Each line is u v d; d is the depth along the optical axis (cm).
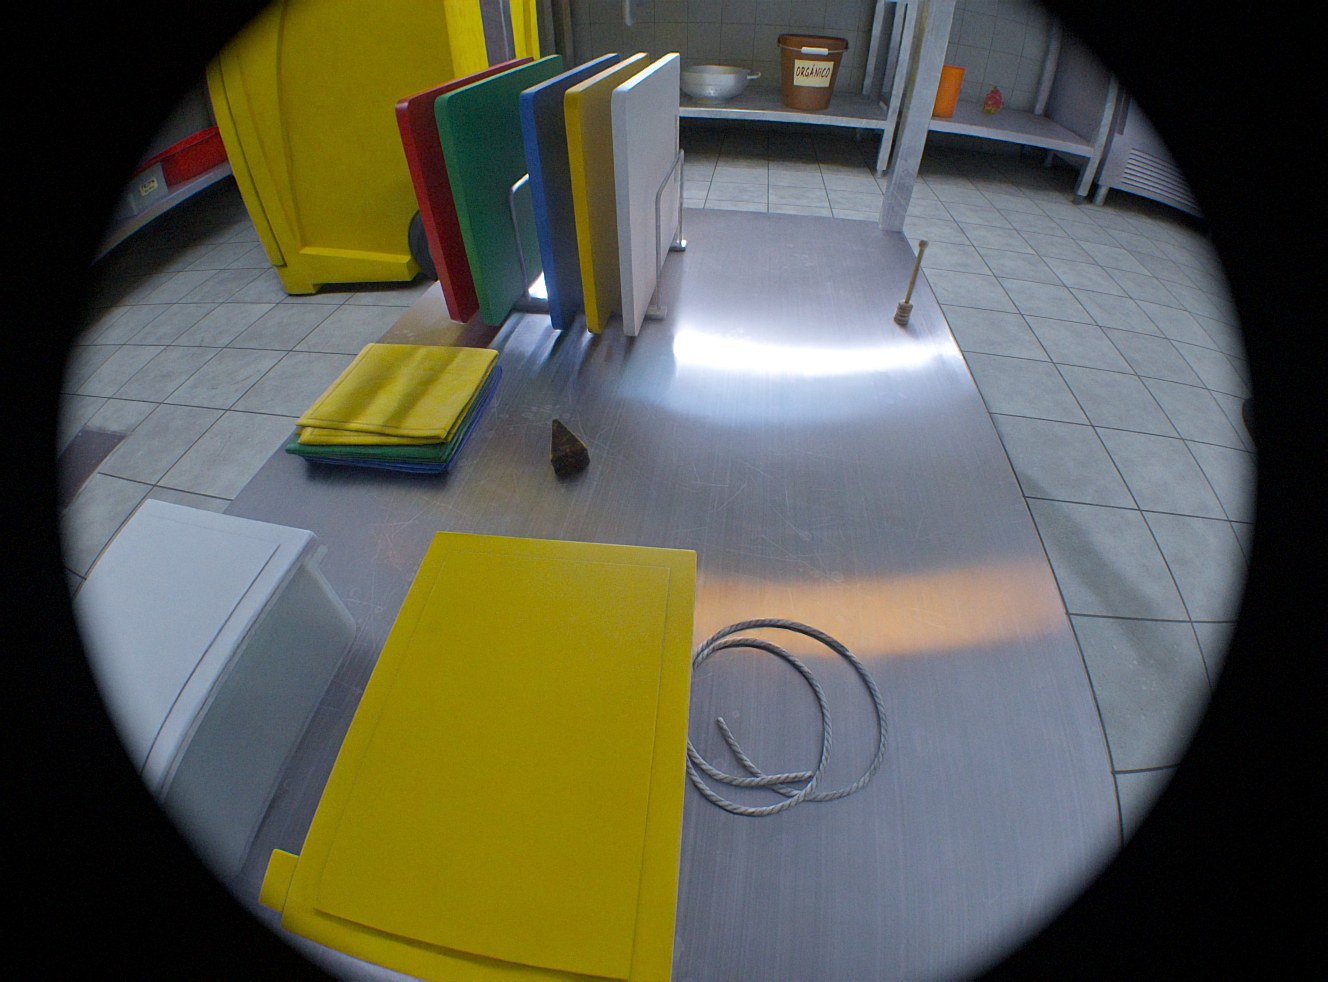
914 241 142.2
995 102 184.2
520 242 68.8
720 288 73.8
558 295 60.1
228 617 25.9
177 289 133.6
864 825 27.9
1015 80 201.4
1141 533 68.8
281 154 100.4
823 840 27.5
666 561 28.7
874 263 79.9
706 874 26.5
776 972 23.0
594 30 219.6
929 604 38.1
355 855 18.4
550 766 21.2
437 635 25.5
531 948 16.6
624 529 43.5
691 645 25.3
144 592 26.7
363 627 37.2
